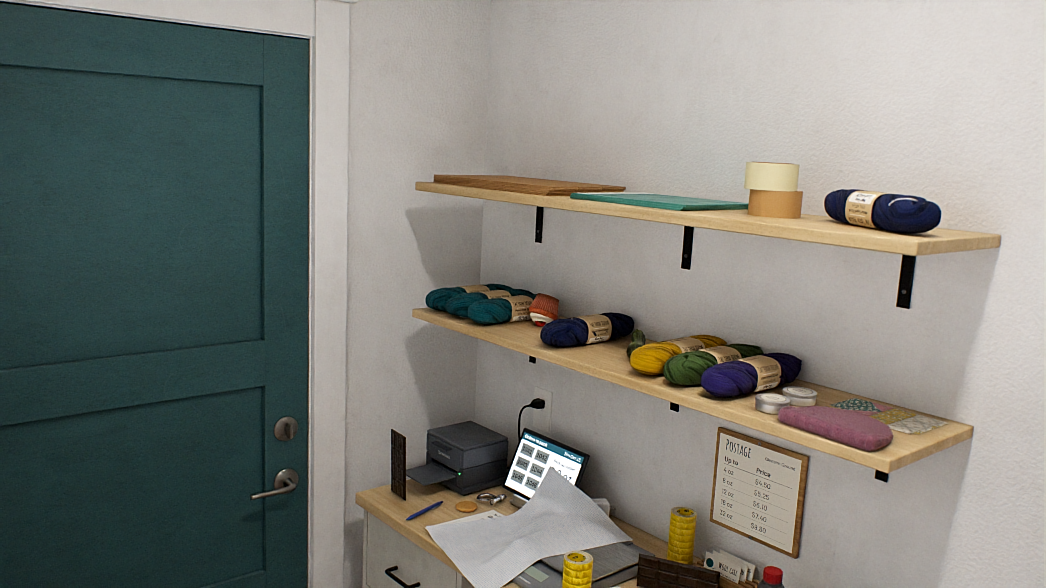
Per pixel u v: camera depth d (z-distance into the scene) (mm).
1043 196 1386
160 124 1897
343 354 2249
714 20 1837
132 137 1864
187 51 1894
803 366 1740
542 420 2355
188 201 1964
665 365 1642
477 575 1853
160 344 1975
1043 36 1368
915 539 1592
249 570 2216
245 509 2181
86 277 1851
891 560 1630
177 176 1939
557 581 1788
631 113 2034
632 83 2024
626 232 2076
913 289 1558
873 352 1625
